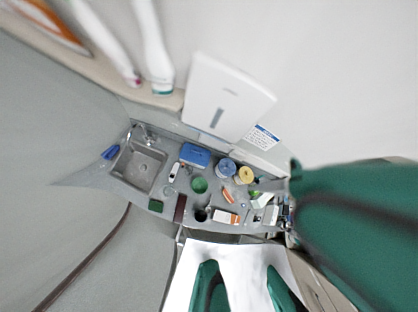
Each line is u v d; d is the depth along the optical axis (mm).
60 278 670
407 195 101
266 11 178
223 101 282
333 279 386
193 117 370
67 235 540
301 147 462
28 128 326
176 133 685
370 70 220
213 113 334
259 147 598
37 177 372
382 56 209
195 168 705
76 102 359
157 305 797
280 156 611
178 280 374
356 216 76
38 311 685
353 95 249
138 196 487
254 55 211
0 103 300
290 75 226
